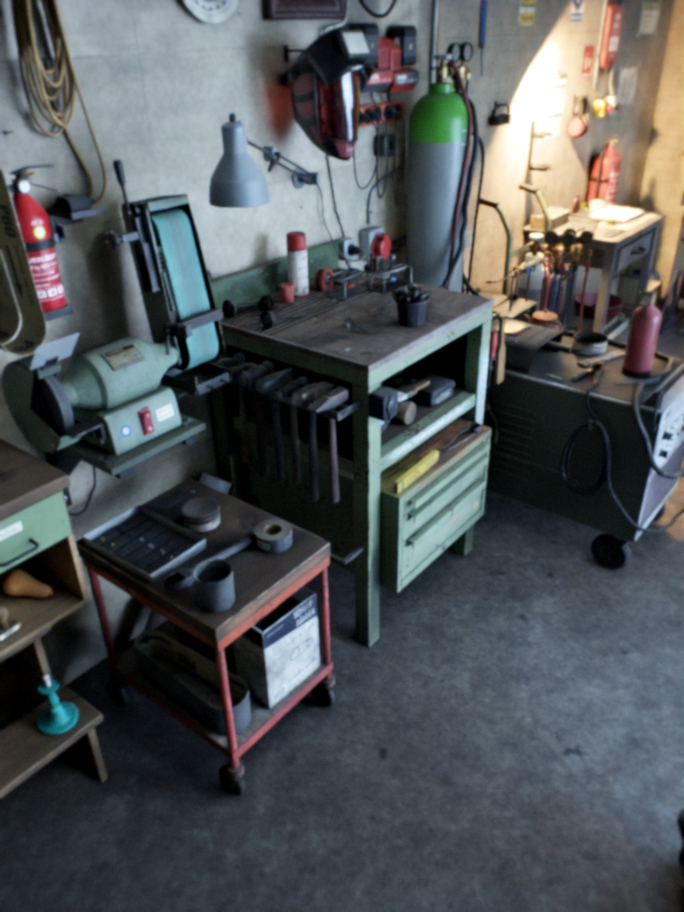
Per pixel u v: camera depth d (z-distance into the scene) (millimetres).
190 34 1982
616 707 2210
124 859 1835
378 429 2070
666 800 1944
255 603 1745
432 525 2336
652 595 2636
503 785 1992
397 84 2582
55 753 1853
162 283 1880
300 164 2452
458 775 2021
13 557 1608
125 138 1923
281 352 2124
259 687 1988
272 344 2133
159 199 1838
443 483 2297
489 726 2160
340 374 2013
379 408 1974
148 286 1905
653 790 1969
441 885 1764
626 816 1907
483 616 2560
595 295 4744
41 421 1689
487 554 2859
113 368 1769
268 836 1880
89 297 1981
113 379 1771
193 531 1970
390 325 2197
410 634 2492
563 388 2538
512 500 3178
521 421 2703
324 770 2043
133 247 1895
